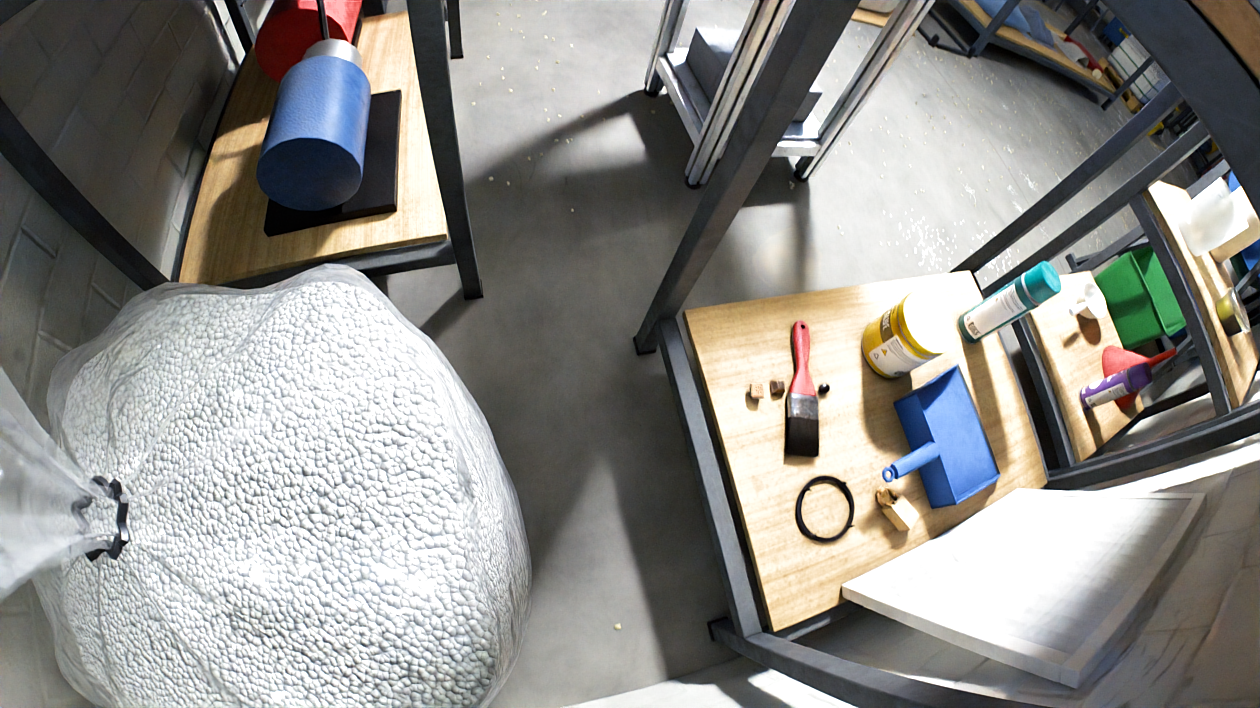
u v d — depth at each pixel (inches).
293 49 28.01
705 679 26.20
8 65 8.14
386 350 12.80
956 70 67.30
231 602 8.96
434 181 30.62
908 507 26.36
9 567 8.02
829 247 43.40
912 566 24.60
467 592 11.01
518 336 34.97
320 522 10.48
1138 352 50.55
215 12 28.95
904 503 26.42
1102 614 12.13
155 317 11.49
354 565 10.20
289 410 11.28
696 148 39.27
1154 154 95.83
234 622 8.77
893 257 44.69
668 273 27.09
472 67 45.10
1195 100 3.39
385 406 12.06
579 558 29.91
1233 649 5.23
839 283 41.98
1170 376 51.32
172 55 23.79
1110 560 15.31
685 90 40.18
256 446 10.71
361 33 35.82
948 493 26.22
